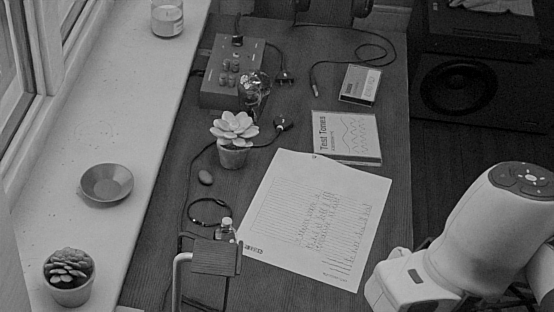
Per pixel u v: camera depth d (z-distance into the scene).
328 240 1.205
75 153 1.294
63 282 1.038
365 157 1.329
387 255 1.178
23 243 1.148
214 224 1.234
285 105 1.460
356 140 1.365
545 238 0.718
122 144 1.306
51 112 1.322
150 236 1.227
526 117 2.566
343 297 1.123
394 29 3.090
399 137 1.379
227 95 1.423
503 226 0.699
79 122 1.355
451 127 2.665
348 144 1.358
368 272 1.156
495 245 0.710
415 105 2.649
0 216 0.652
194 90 1.506
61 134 1.332
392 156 1.343
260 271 1.165
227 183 1.309
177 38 1.540
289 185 1.299
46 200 1.214
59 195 1.221
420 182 2.471
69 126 1.348
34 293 1.078
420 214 2.368
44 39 1.238
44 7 1.198
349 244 1.197
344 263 1.170
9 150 1.206
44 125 1.294
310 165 1.330
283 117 1.434
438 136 2.633
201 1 1.641
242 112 1.311
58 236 1.156
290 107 1.455
